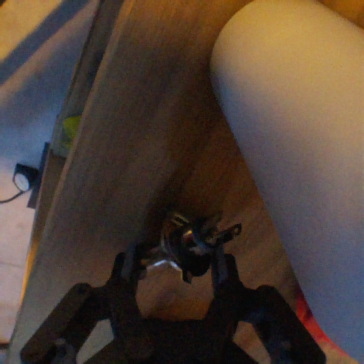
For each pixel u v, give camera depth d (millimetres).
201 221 235
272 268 312
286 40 142
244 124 147
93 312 210
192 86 207
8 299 1610
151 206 254
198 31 190
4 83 1054
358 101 103
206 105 215
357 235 84
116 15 803
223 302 194
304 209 102
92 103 206
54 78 1069
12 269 1502
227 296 206
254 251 296
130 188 243
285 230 114
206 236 235
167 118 217
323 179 98
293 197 108
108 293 206
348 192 90
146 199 250
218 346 164
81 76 873
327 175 97
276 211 120
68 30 996
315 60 125
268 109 131
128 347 162
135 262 236
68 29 994
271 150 124
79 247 267
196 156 235
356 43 126
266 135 128
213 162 240
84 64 857
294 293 339
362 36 132
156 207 255
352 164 92
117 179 237
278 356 177
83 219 253
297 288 323
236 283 213
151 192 247
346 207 89
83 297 203
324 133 104
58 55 1032
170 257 231
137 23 183
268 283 323
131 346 163
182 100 212
